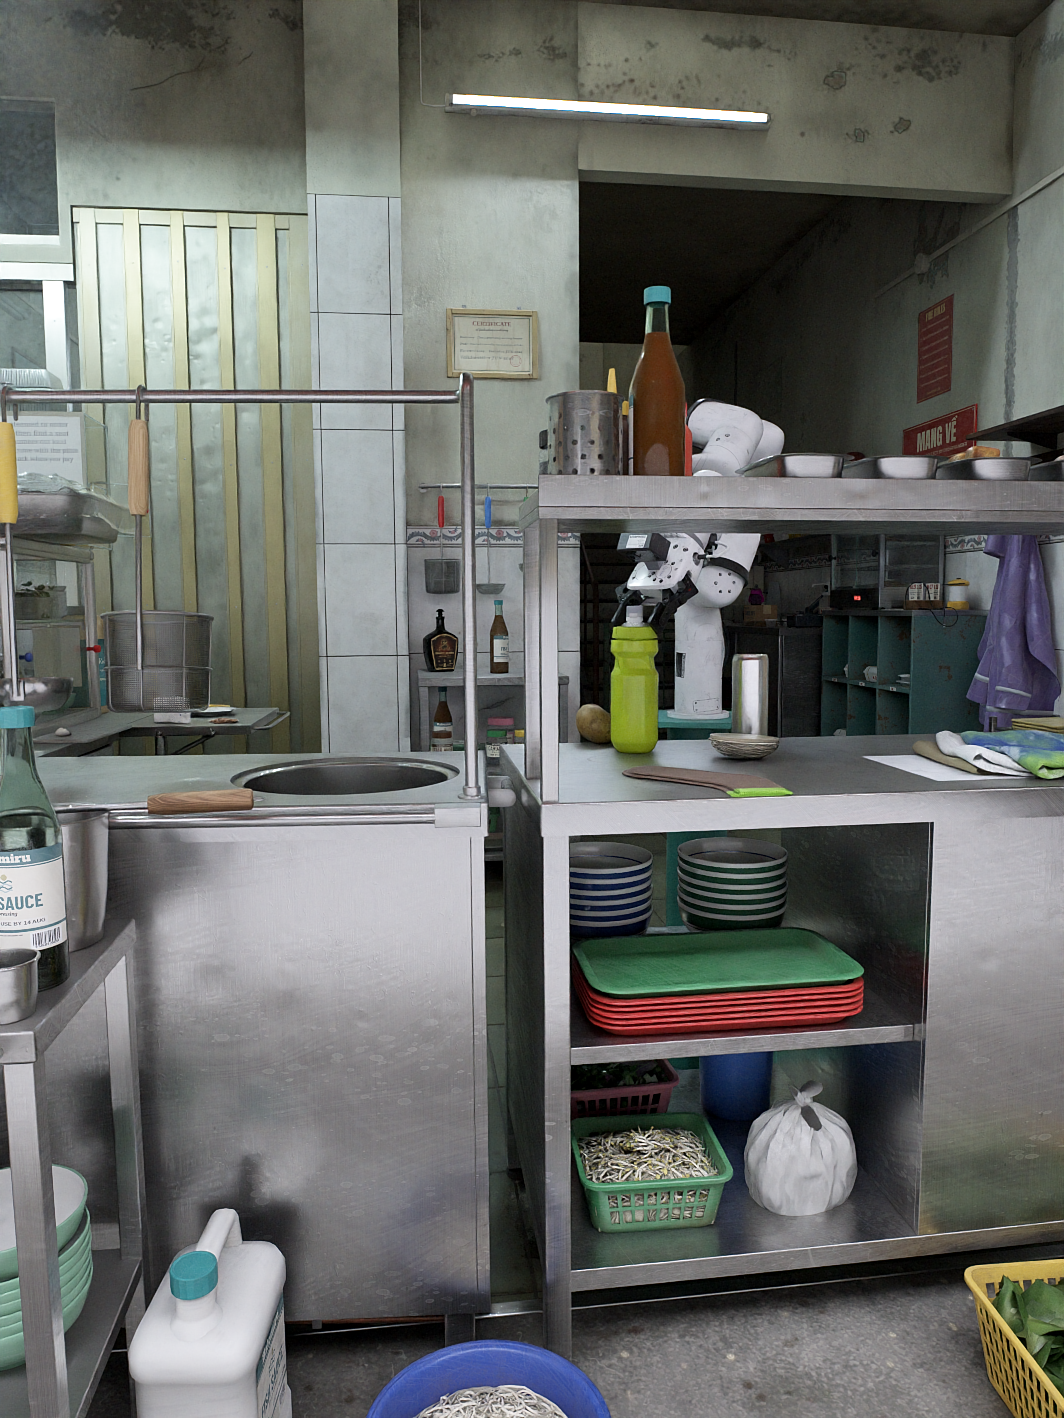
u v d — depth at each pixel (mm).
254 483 3586
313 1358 1241
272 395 1194
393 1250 1169
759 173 3686
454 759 1441
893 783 1216
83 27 3338
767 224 5643
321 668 3485
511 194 3576
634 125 3609
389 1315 1177
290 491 3605
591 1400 1055
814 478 1117
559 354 3654
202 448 3551
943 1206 1229
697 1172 1259
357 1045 1142
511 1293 1365
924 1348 1248
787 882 1515
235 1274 1051
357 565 3467
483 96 3472
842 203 5300
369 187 3350
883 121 3727
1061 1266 1217
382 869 1123
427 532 3651
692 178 3682
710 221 5596
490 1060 2077
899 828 1261
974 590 4146
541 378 3654
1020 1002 1215
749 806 1138
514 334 3619
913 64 3721
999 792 1178
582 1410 1065
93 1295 1031
